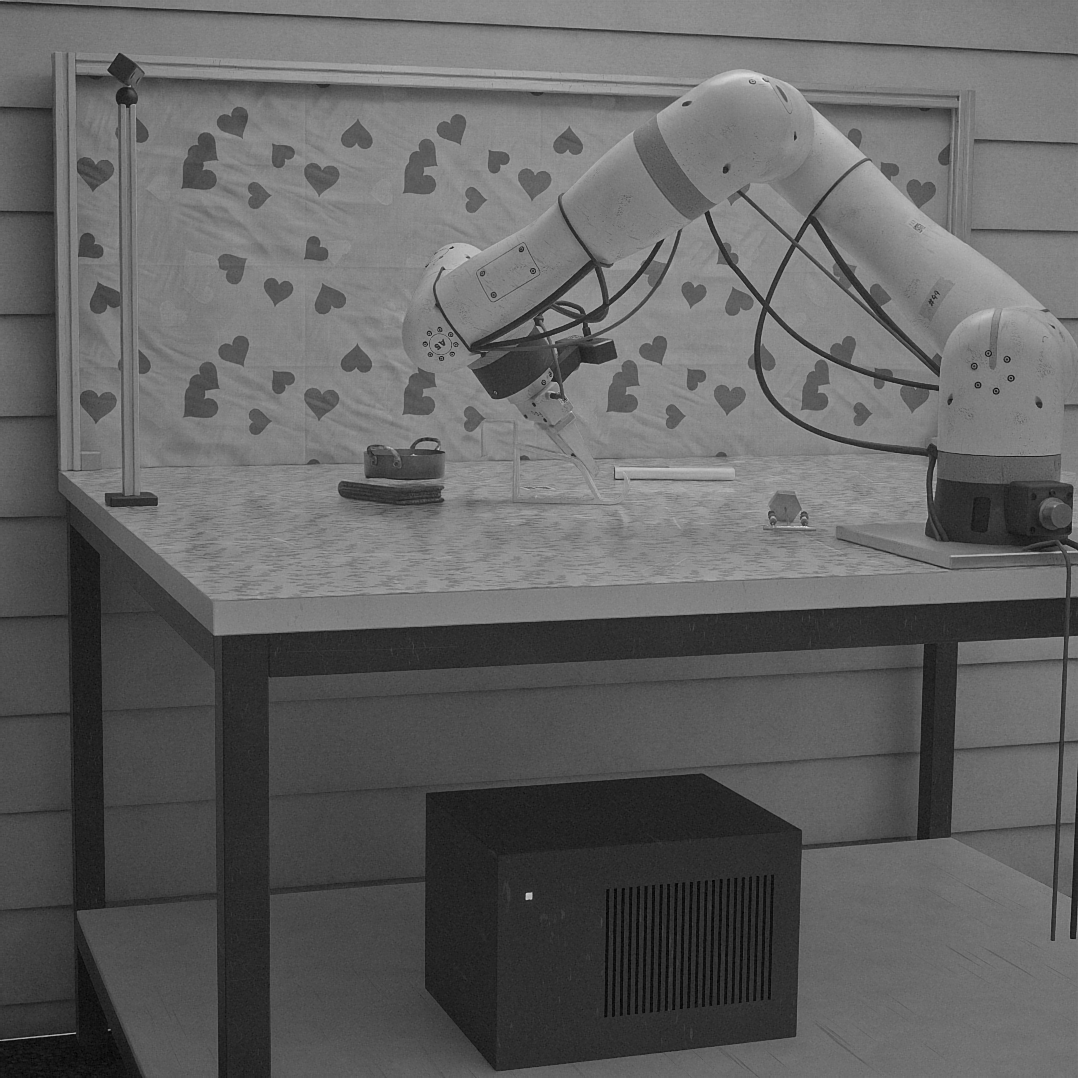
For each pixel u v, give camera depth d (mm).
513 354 2688
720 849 2649
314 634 2002
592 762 3567
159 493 2861
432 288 2557
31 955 3310
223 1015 2031
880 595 2178
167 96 3169
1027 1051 2674
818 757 3699
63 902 3312
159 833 3353
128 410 2709
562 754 3549
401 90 3281
